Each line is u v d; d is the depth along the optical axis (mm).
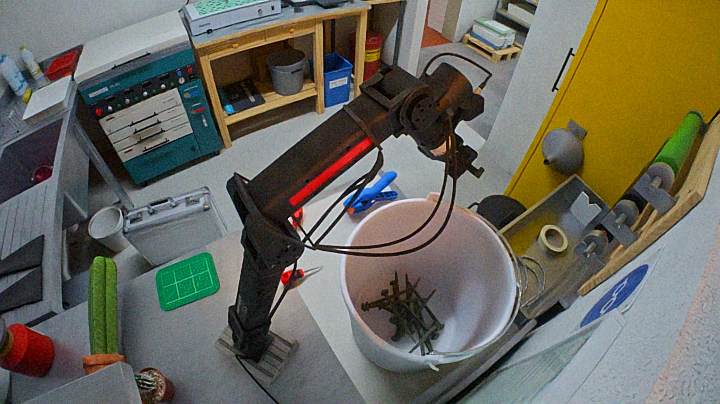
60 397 193
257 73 2534
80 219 1175
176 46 1553
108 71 1394
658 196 392
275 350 646
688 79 611
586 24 1341
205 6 1807
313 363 671
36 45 1433
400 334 687
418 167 2331
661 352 150
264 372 619
